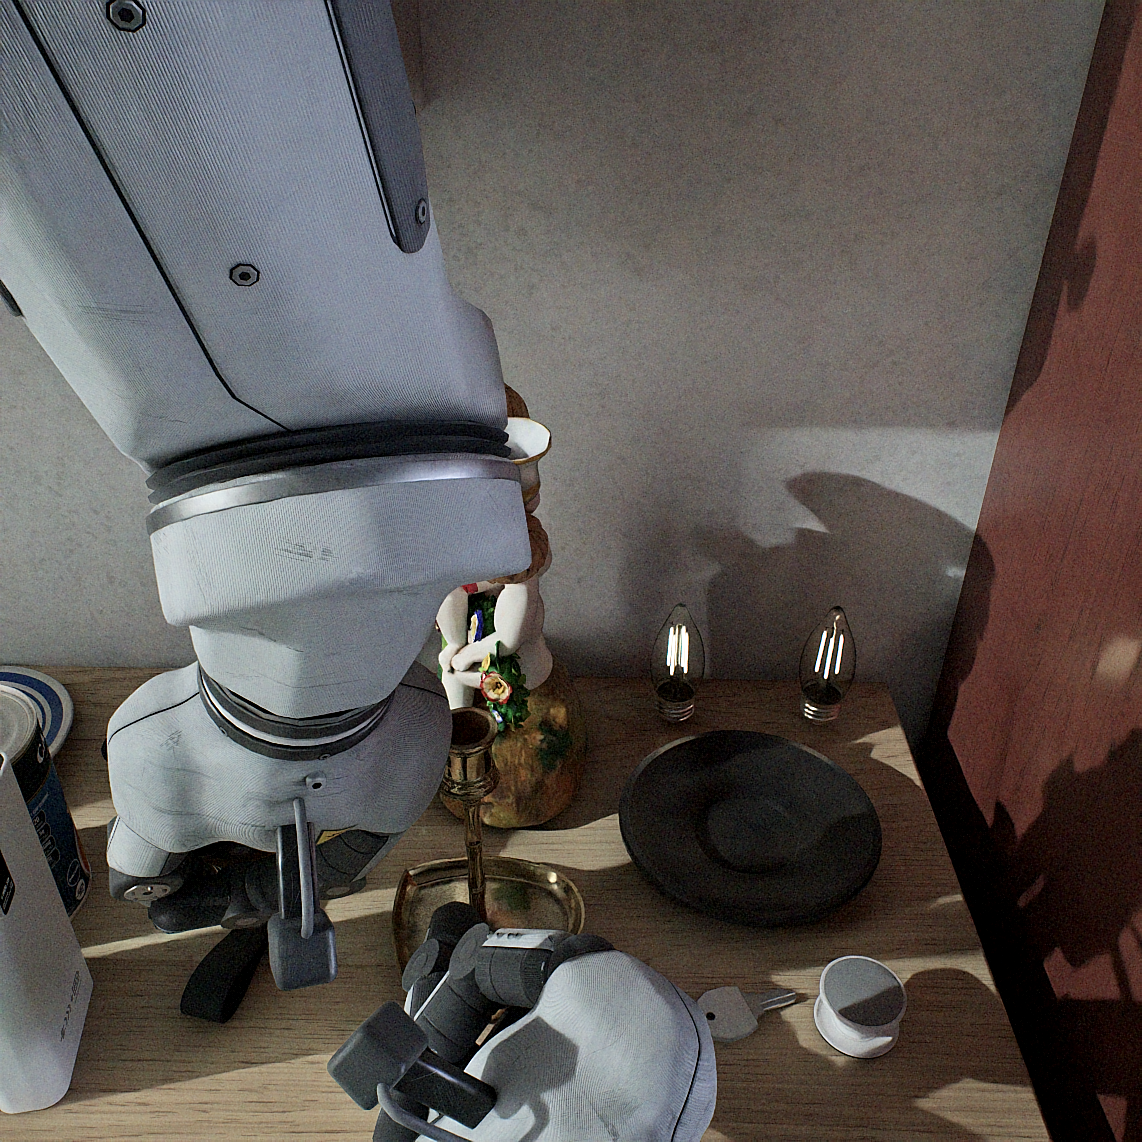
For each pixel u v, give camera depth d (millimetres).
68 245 145
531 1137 295
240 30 129
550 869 566
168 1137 452
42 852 465
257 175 143
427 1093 302
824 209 567
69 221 141
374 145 157
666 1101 300
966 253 578
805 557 685
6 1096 453
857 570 690
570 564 693
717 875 555
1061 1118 525
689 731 677
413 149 169
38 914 453
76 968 494
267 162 143
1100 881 489
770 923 525
